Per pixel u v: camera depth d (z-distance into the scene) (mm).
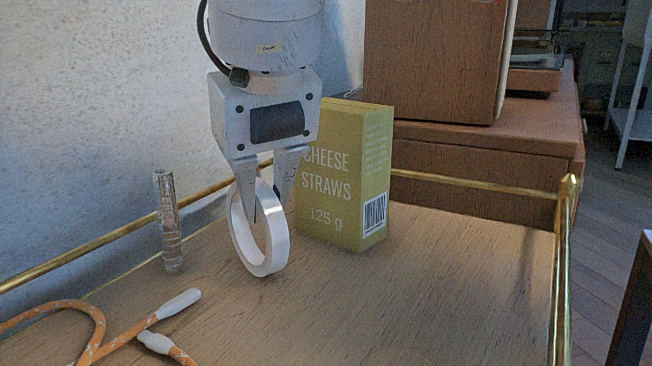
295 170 404
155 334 359
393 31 667
